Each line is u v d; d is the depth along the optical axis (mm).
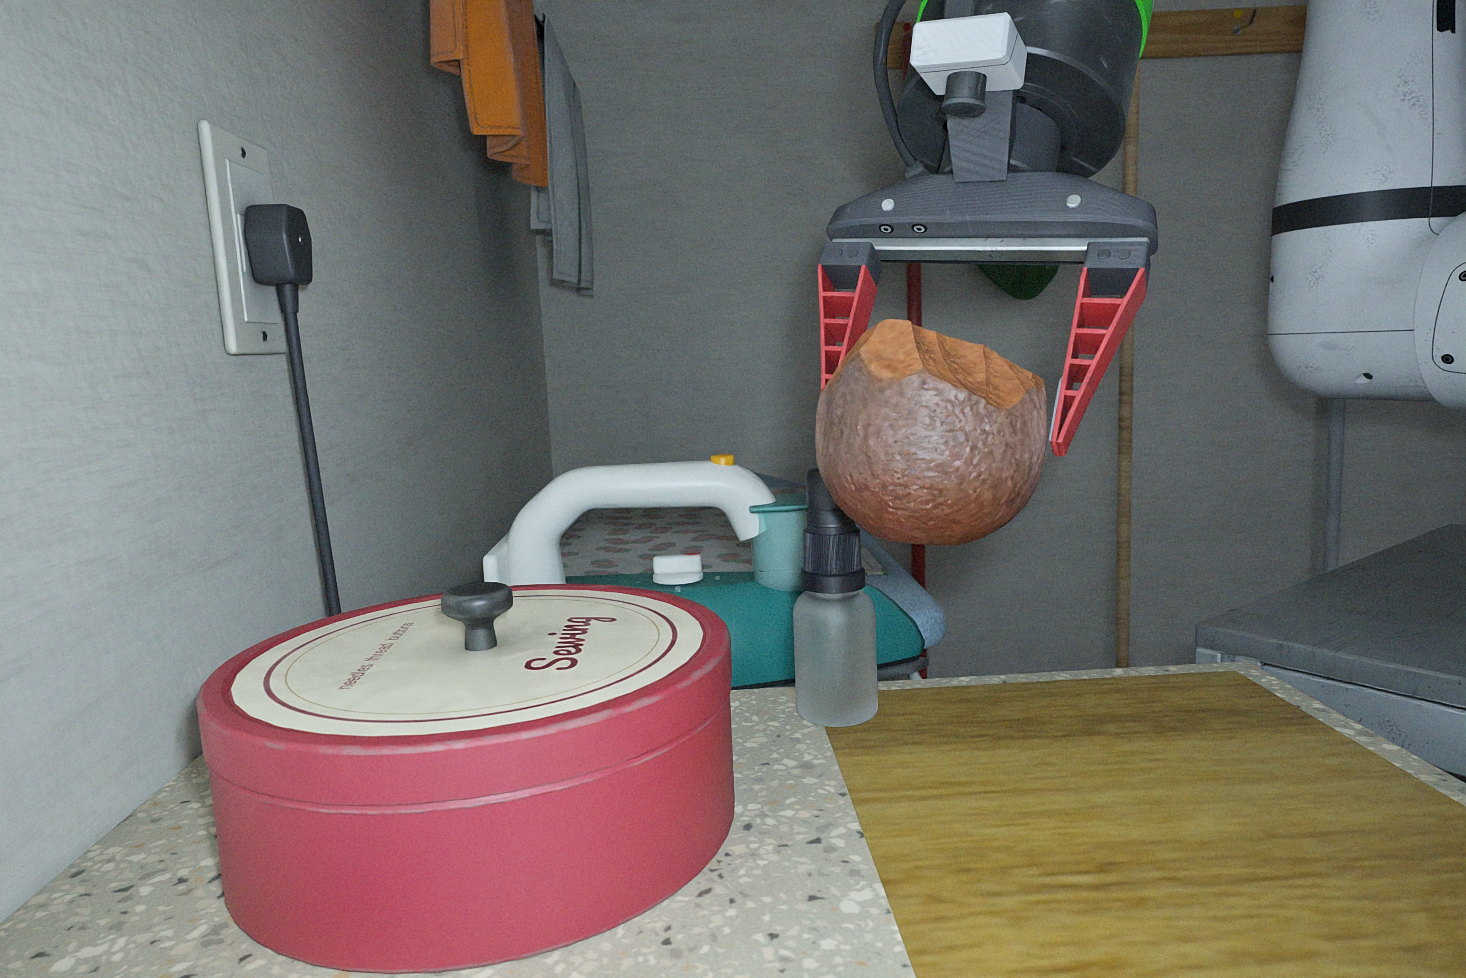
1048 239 409
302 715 303
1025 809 365
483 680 327
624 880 302
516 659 347
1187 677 493
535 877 287
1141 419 1707
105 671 392
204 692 326
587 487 599
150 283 439
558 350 1645
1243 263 1676
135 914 325
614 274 1631
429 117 954
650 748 303
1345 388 723
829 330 439
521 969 286
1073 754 410
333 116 686
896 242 438
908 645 626
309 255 539
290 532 575
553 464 1672
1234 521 1740
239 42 544
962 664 1756
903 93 439
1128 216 387
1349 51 686
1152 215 389
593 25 1574
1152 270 1671
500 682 324
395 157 831
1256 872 318
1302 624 605
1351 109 683
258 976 289
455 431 992
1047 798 373
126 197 424
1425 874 314
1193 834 343
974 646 1752
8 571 341
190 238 477
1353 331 688
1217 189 1656
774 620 597
